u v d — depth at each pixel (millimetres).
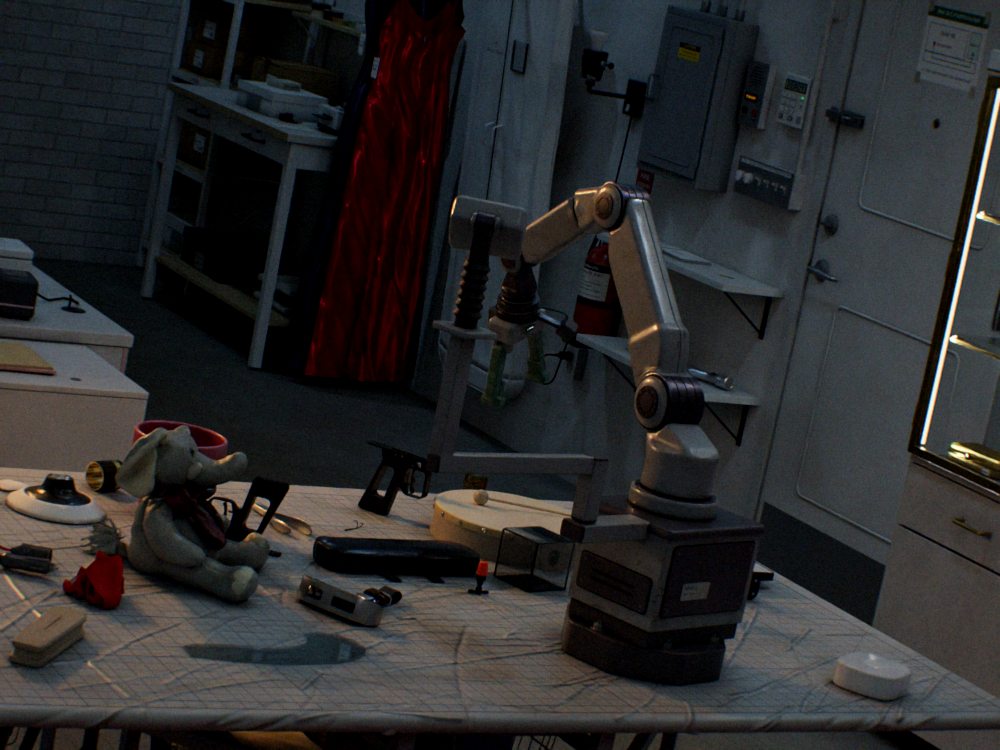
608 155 8786
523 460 3286
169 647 3236
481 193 9175
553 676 3433
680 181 8179
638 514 3485
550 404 8996
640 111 8615
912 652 3893
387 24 9281
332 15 10440
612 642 3486
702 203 8281
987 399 7000
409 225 9543
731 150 8137
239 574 3459
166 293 10852
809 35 7842
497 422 9300
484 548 3954
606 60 8512
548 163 8893
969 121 7158
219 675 3168
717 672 3548
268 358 9929
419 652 3423
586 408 8793
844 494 7535
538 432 9051
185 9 11080
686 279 8329
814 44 7817
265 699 3114
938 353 6493
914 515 6533
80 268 11040
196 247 10462
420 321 9755
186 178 11344
